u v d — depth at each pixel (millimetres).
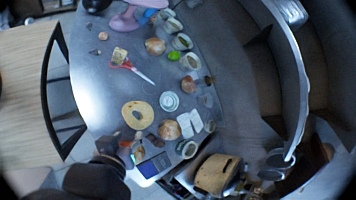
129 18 268
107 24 258
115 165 62
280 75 268
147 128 334
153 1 194
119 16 244
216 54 475
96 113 227
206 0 332
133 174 240
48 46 93
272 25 123
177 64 495
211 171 357
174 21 477
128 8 217
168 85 434
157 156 322
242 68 411
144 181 253
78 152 520
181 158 404
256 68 361
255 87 396
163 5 223
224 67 476
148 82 371
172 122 355
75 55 184
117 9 279
